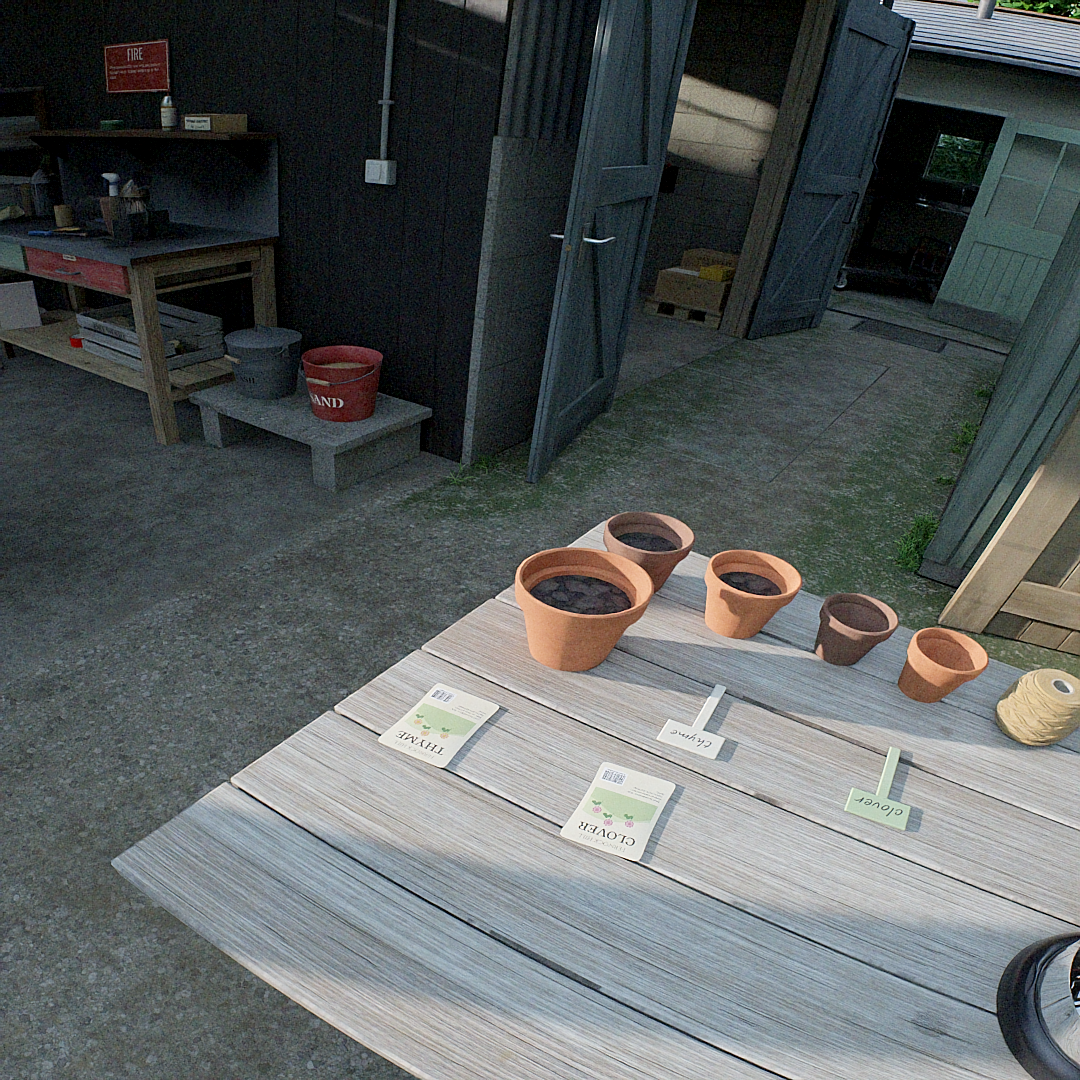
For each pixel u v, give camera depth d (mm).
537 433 2552
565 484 2722
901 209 8688
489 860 627
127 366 2780
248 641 1855
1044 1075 447
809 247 4421
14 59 2789
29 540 2127
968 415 3886
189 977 1098
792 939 574
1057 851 661
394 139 2136
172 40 2308
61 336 3040
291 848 616
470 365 2509
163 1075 942
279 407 2582
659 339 4444
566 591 837
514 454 2902
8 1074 891
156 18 2280
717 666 879
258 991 1095
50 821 1327
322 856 613
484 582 2166
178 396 2654
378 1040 475
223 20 2156
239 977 1112
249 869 592
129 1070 939
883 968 552
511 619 922
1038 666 2031
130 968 1095
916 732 803
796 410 3621
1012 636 2119
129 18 2339
